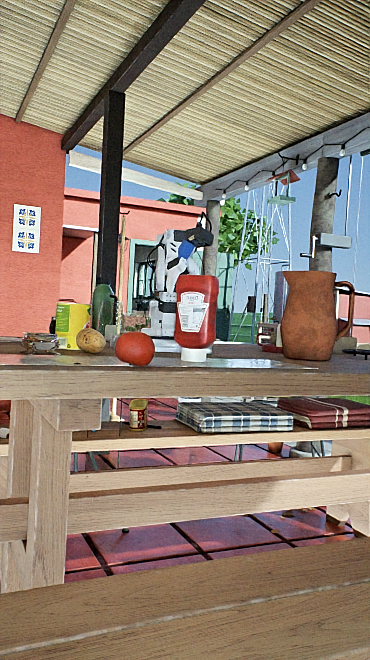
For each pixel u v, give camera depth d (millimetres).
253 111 3417
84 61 3192
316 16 2406
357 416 2152
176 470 1960
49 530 1025
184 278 1065
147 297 13566
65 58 3193
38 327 4456
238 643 690
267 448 3663
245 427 1939
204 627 721
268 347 1514
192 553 2001
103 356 1061
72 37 2950
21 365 834
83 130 3946
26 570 1071
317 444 3402
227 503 1395
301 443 3423
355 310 8390
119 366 900
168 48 2877
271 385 948
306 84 2982
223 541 2113
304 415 2088
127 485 1889
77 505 1236
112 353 1165
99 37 2899
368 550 995
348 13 2351
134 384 846
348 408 2138
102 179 3256
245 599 797
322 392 994
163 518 1324
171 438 1809
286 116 3404
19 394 777
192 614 755
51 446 1018
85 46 3027
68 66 3295
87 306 1224
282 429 1990
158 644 679
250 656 666
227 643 689
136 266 14099
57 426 851
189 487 1356
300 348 1275
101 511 1260
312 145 3491
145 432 1853
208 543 2087
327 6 2334
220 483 1402
